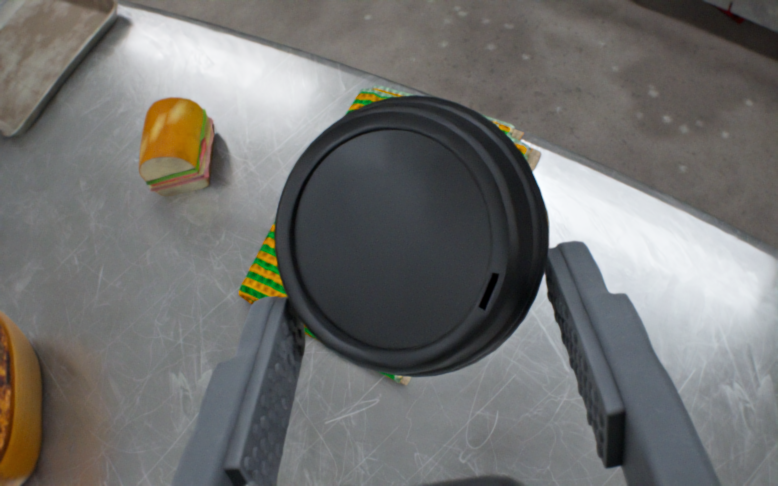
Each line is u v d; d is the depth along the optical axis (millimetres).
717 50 1515
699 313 410
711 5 1584
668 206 448
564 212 464
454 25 1725
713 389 386
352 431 431
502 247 113
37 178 612
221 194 539
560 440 398
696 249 429
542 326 433
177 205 546
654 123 1463
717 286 414
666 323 413
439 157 120
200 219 533
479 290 117
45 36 732
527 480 392
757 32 1514
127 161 585
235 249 513
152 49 651
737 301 406
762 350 387
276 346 129
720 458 366
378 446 423
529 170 124
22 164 630
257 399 113
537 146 493
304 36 1833
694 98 1468
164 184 530
